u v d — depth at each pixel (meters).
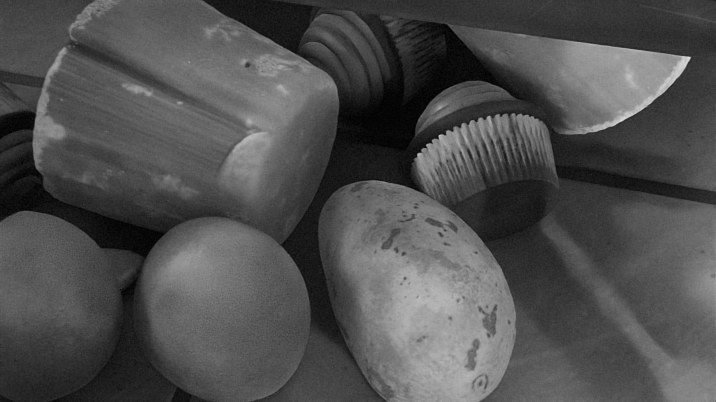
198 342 0.451
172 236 0.464
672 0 0.232
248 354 0.453
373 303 0.461
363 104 0.565
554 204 0.529
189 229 0.461
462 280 0.452
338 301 0.481
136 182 0.502
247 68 0.499
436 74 0.583
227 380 0.464
